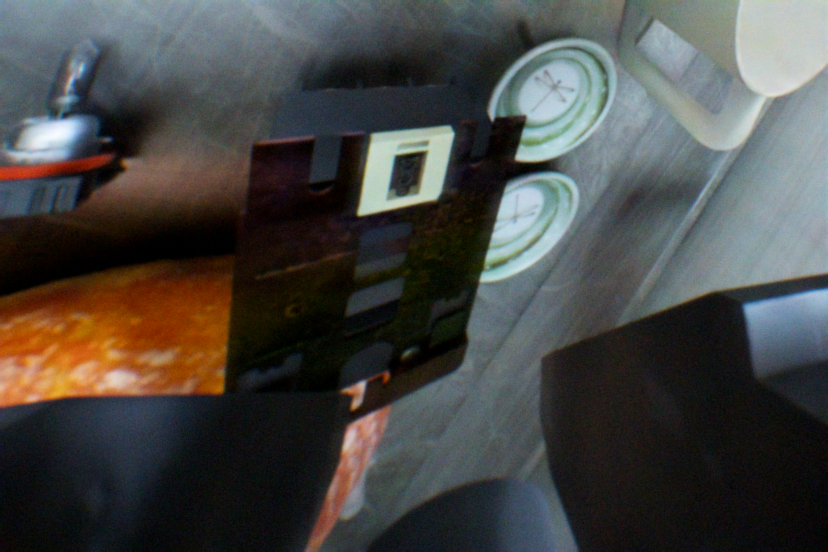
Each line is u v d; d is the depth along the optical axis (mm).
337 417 66
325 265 118
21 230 142
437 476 321
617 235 317
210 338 148
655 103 345
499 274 272
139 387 130
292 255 112
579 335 299
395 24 192
